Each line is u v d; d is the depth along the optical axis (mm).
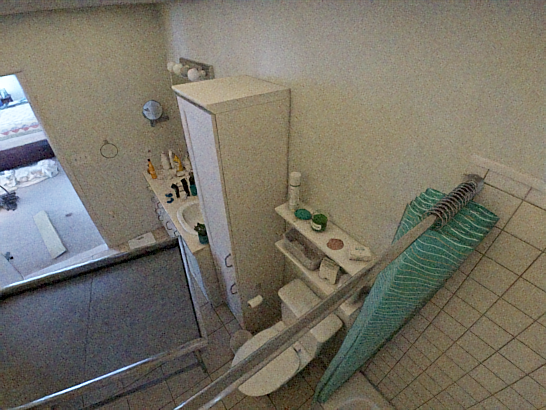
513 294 710
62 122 2169
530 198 599
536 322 677
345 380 1444
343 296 413
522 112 551
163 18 2120
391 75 779
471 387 948
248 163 1251
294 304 1660
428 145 770
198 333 1449
